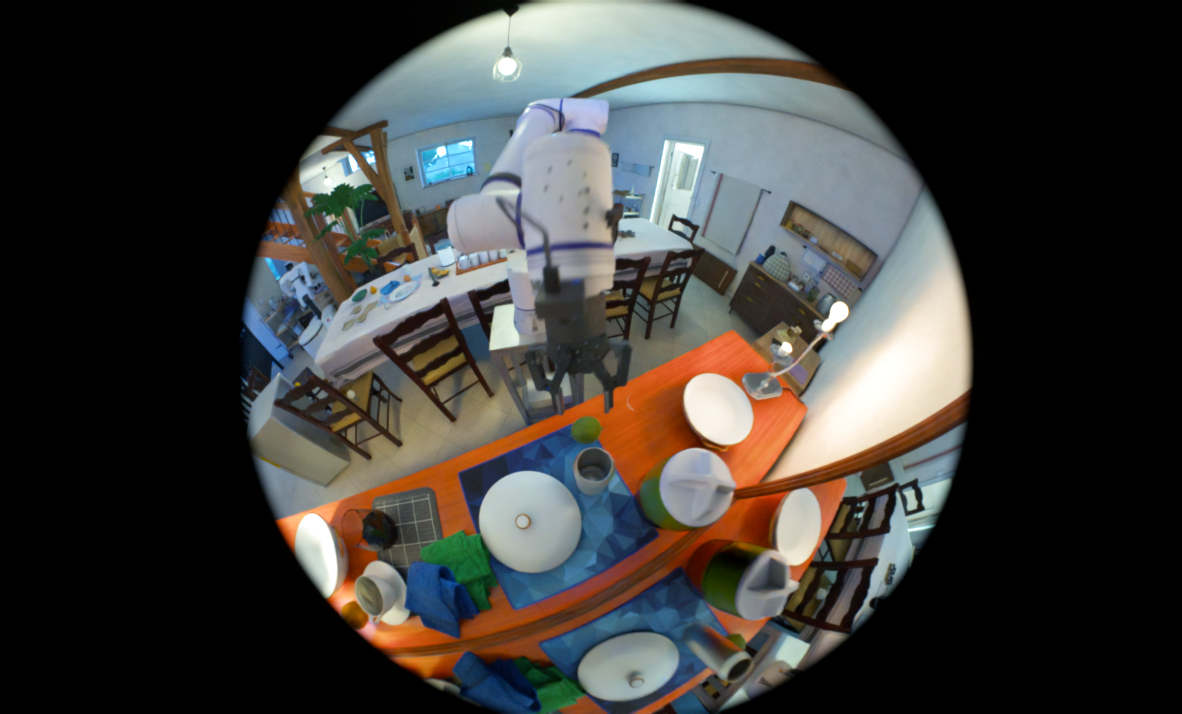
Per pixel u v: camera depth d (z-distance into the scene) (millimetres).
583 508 401
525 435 493
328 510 227
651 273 2079
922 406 113
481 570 266
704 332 2389
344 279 1738
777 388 626
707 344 752
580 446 488
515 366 1331
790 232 1808
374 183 1628
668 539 368
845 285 1436
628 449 497
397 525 288
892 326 348
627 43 641
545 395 1353
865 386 342
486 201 246
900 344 257
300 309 1458
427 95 958
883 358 319
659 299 1927
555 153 145
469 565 267
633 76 1232
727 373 674
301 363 1406
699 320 2522
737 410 551
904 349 230
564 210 170
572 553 338
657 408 573
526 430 501
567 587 291
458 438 1386
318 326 1052
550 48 700
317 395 1244
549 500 380
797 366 1056
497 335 879
